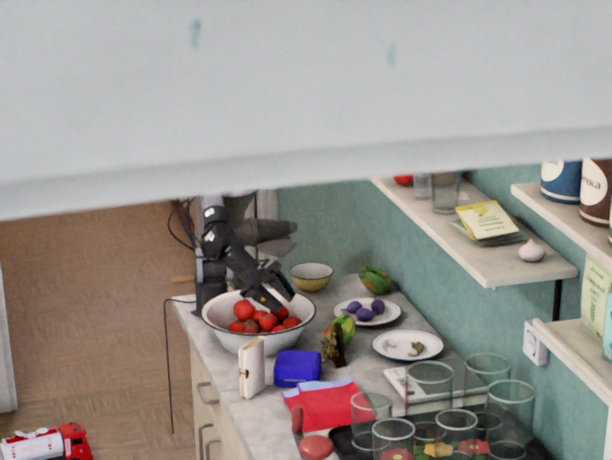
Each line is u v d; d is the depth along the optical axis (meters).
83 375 5.012
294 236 4.562
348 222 3.946
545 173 2.238
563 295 2.653
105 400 4.839
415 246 3.428
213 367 3.177
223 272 3.360
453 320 3.256
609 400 2.229
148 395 4.876
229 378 3.127
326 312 3.461
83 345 5.241
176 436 4.614
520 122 0.323
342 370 3.171
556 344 2.392
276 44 0.293
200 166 0.313
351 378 3.094
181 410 4.778
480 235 2.642
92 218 6.514
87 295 5.675
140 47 0.283
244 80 0.295
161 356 5.159
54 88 0.281
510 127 0.323
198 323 3.394
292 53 0.295
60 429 4.358
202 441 3.392
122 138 0.292
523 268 2.558
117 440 4.584
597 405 2.588
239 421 2.947
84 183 0.305
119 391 4.901
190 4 0.282
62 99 0.282
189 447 4.549
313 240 4.341
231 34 0.288
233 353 3.244
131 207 6.652
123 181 0.308
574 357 2.332
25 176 0.289
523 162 0.342
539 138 0.339
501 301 2.956
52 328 5.380
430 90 0.311
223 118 0.297
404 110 0.311
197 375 3.492
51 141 0.286
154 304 5.592
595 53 0.320
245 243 3.456
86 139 0.289
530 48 0.314
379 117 0.310
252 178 0.319
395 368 3.145
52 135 0.286
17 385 4.937
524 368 2.896
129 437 4.603
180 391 4.906
